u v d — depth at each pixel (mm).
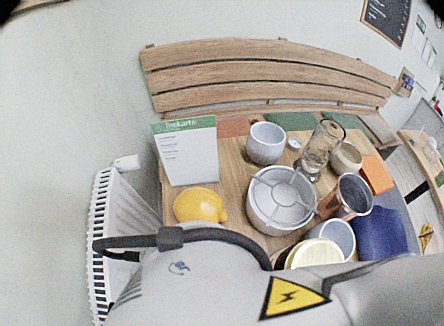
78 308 187
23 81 106
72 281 211
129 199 456
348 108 1046
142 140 910
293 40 607
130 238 69
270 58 665
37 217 171
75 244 265
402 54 500
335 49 633
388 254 238
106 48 426
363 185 239
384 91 851
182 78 690
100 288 229
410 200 662
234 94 833
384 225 280
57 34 143
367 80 777
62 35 163
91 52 332
